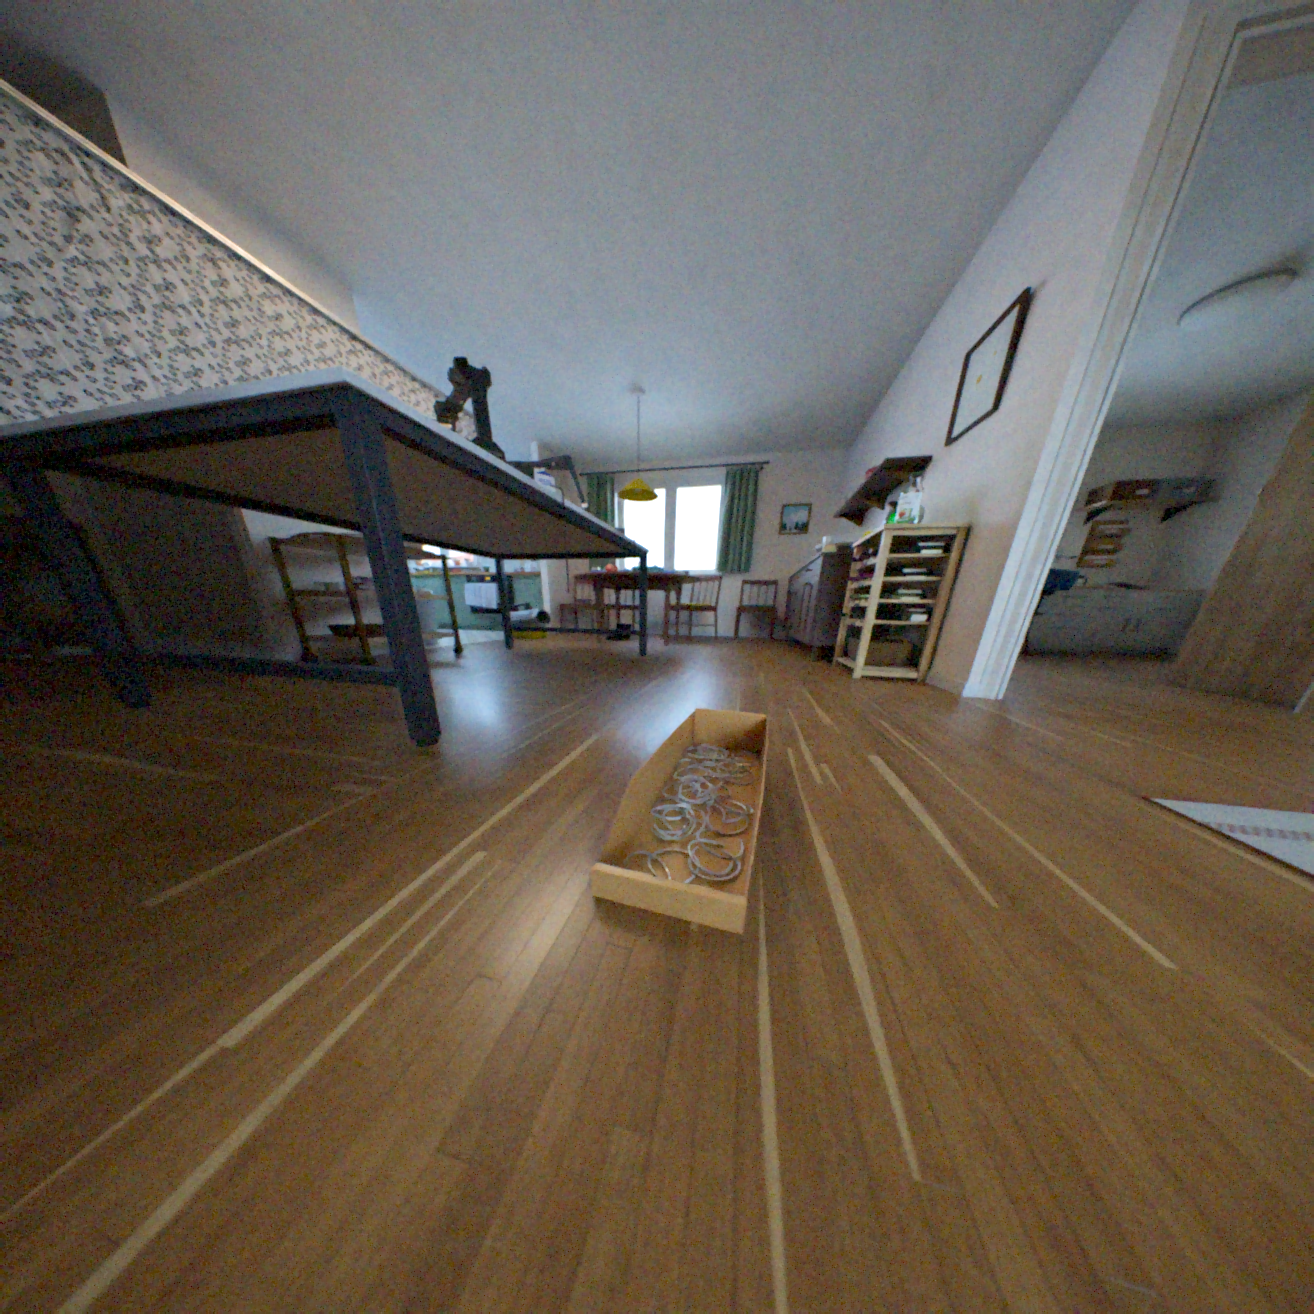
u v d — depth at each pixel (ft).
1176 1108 0.705
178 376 3.272
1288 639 4.151
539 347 6.952
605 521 12.800
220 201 4.363
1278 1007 0.894
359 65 3.353
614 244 4.955
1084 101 3.366
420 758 2.239
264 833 1.485
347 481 3.130
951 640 4.625
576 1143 0.643
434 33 3.157
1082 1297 0.507
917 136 3.773
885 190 4.260
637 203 4.449
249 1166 0.610
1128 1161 0.635
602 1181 0.601
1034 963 0.995
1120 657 8.864
